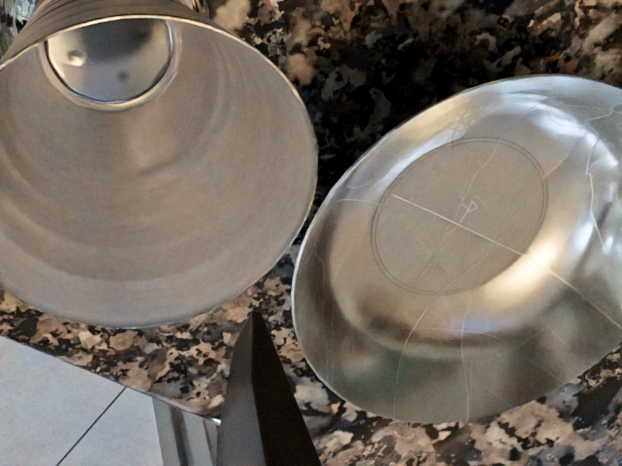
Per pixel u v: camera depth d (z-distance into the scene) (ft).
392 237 0.824
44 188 0.580
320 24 0.717
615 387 1.046
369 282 0.839
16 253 0.528
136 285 0.563
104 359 0.840
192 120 0.635
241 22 0.699
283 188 0.549
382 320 0.858
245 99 0.576
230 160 0.595
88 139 0.639
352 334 0.838
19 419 4.708
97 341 0.827
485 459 1.058
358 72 0.748
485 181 0.816
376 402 0.837
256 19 0.701
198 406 0.901
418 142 0.767
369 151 0.679
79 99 0.654
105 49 0.641
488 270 0.875
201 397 0.896
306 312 0.769
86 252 0.569
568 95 0.740
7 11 0.633
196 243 0.582
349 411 0.960
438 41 0.751
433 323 0.881
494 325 0.894
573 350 0.878
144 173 0.626
